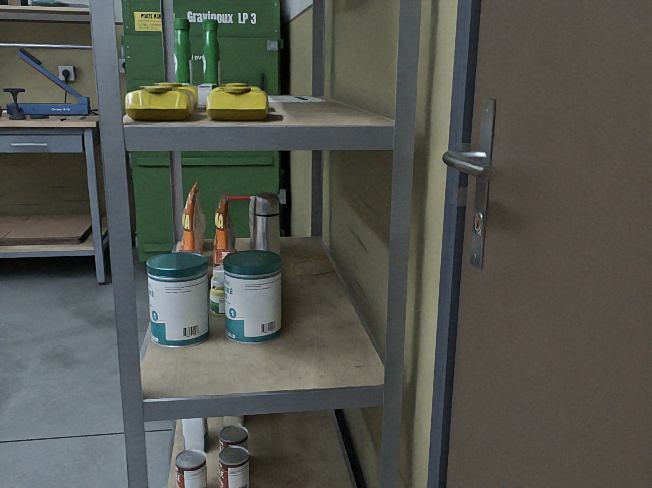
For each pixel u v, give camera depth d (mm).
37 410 2225
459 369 961
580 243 617
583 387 619
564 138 641
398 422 1198
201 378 1201
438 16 1015
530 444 735
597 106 583
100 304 3203
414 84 1034
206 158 3451
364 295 1653
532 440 730
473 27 855
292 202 3593
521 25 729
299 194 3203
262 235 1662
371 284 1565
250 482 1661
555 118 658
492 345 835
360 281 1701
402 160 1065
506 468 803
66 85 3522
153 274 1297
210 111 1078
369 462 1649
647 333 522
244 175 3525
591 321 602
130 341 1081
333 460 1756
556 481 678
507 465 800
